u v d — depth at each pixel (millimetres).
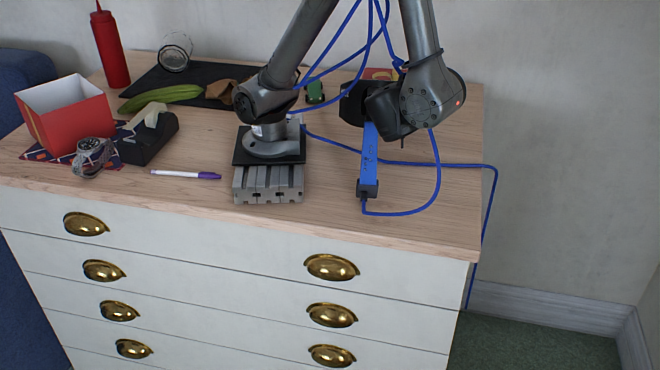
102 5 1418
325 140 973
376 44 1294
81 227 991
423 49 638
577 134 1307
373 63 1327
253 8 1317
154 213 950
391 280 903
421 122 671
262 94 865
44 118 967
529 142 1352
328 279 899
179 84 1270
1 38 1572
